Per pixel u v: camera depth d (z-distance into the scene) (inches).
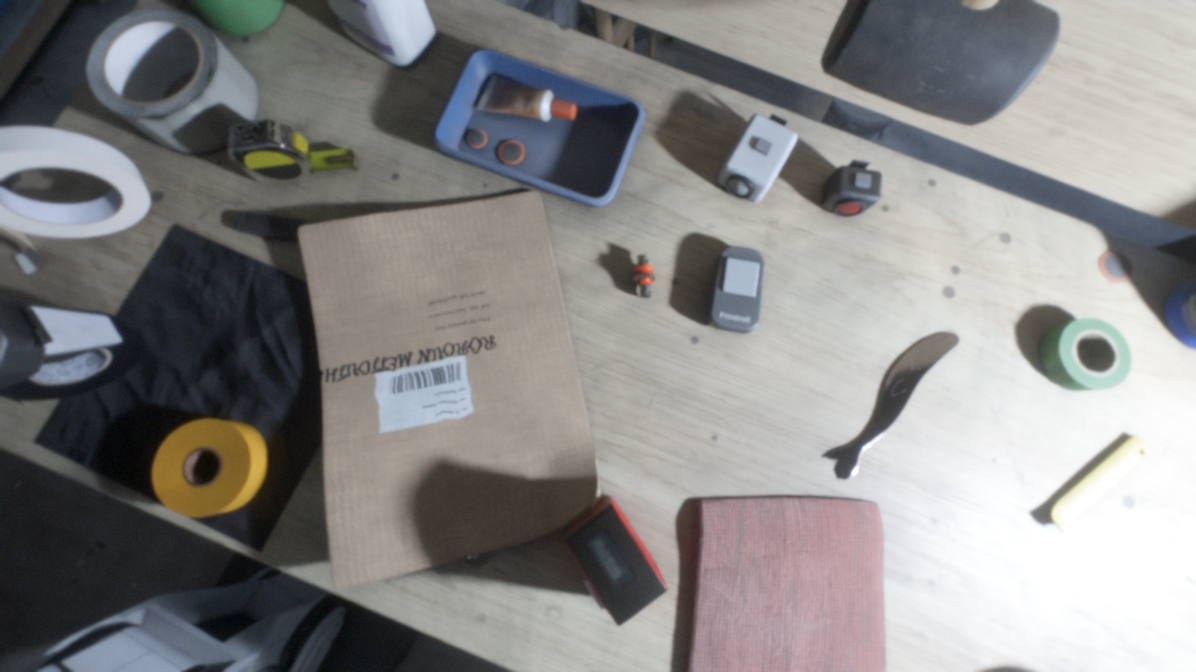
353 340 14.81
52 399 13.48
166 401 14.53
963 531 14.54
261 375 14.74
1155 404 15.38
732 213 16.11
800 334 15.46
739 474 14.65
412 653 45.79
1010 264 16.07
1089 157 13.78
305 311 15.11
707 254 15.84
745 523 14.10
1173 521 14.76
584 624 13.81
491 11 17.19
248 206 15.70
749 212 16.13
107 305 15.02
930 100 9.94
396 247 15.21
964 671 13.87
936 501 14.67
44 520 46.93
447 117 15.55
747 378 15.17
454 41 16.94
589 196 16.03
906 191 16.42
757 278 14.99
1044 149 14.09
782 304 15.61
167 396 14.55
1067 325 15.00
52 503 47.21
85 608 45.70
